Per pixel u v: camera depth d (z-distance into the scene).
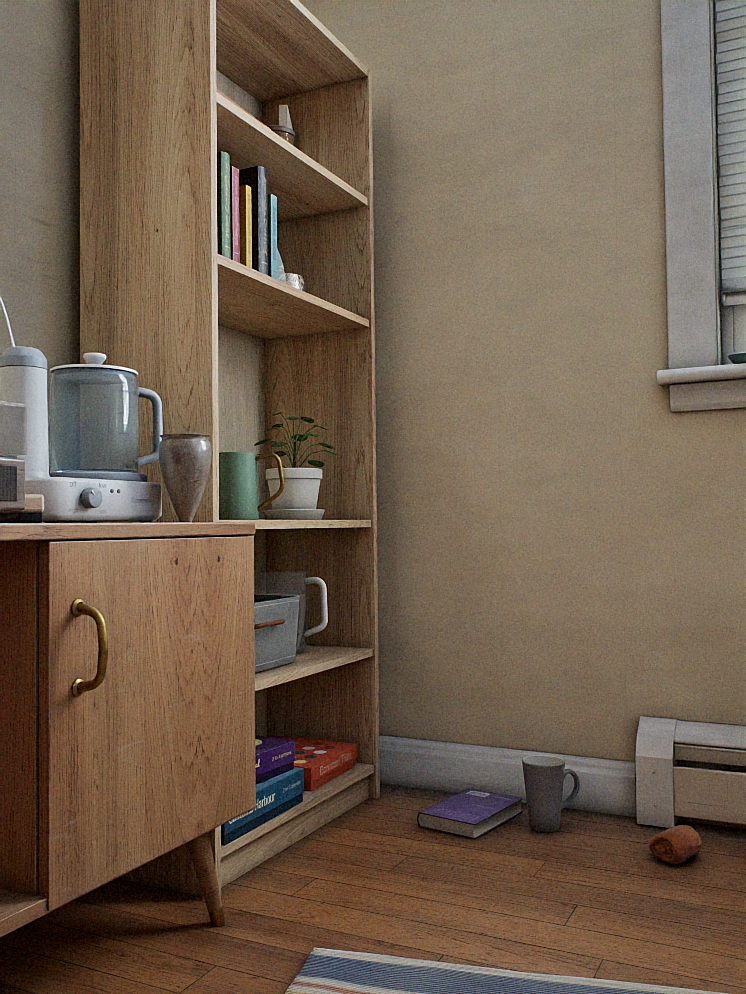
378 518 2.186
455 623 2.091
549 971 1.241
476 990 1.174
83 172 1.659
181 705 1.265
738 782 1.753
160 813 1.220
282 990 1.198
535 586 2.008
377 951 1.305
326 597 1.976
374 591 2.045
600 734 1.937
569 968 1.249
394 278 2.181
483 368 2.074
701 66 1.860
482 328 2.077
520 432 2.031
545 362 2.009
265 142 1.726
